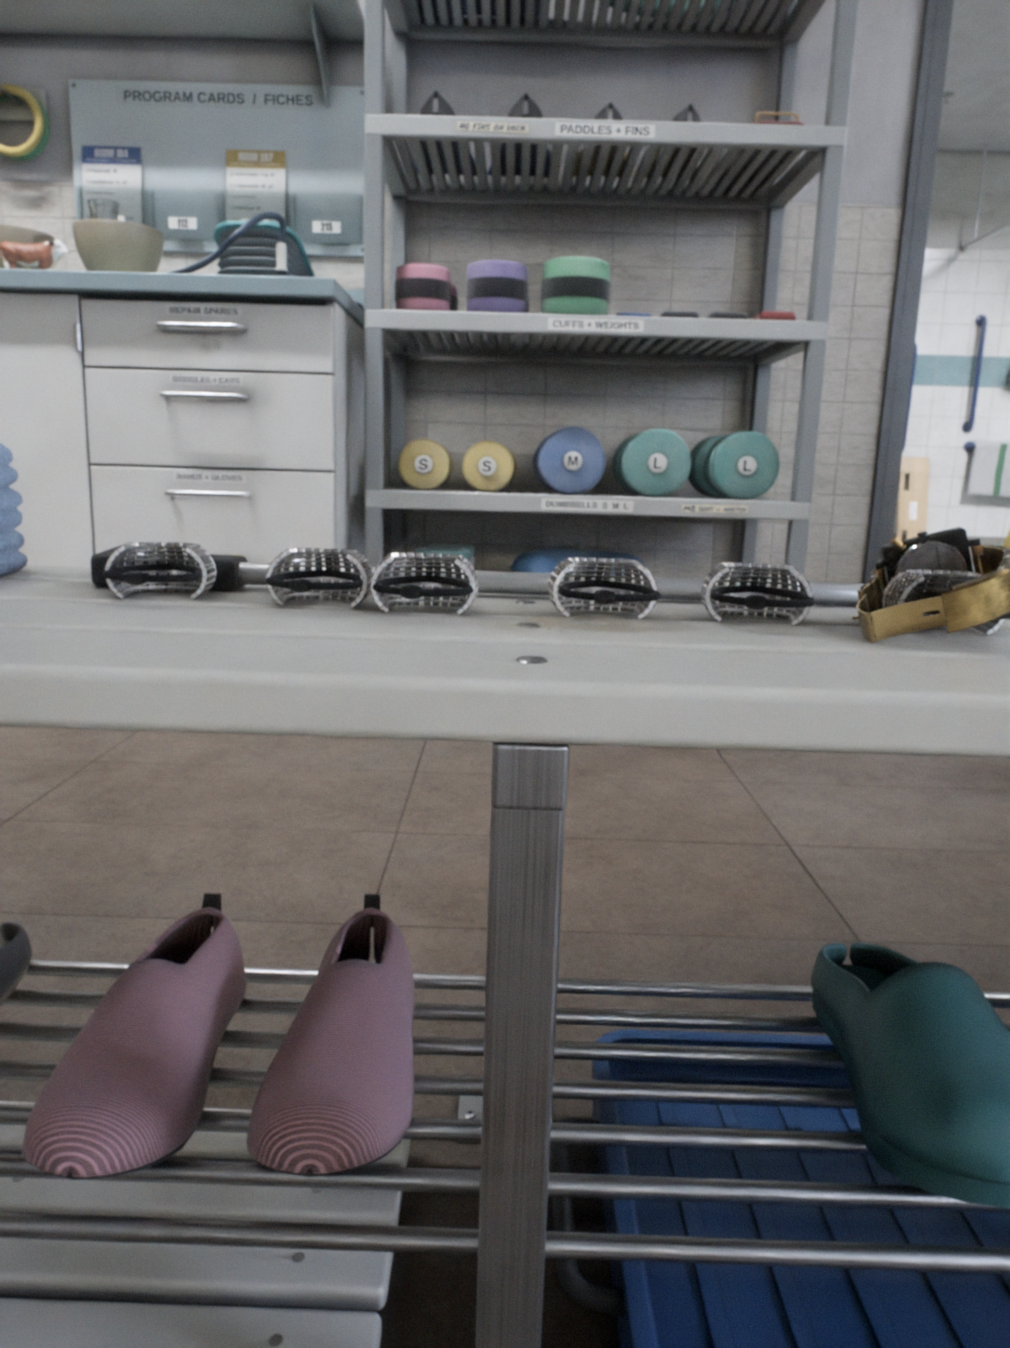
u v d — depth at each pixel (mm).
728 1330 564
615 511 2025
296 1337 555
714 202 2293
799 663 425
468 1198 712
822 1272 611
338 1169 503
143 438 1887
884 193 2335
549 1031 419
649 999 991
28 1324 559
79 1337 551
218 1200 657
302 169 2329
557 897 406
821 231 1906
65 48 2295
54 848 1333
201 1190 666
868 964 729
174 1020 578
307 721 376
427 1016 696
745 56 2277
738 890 1261
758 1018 696
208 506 1912
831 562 2520
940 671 416
